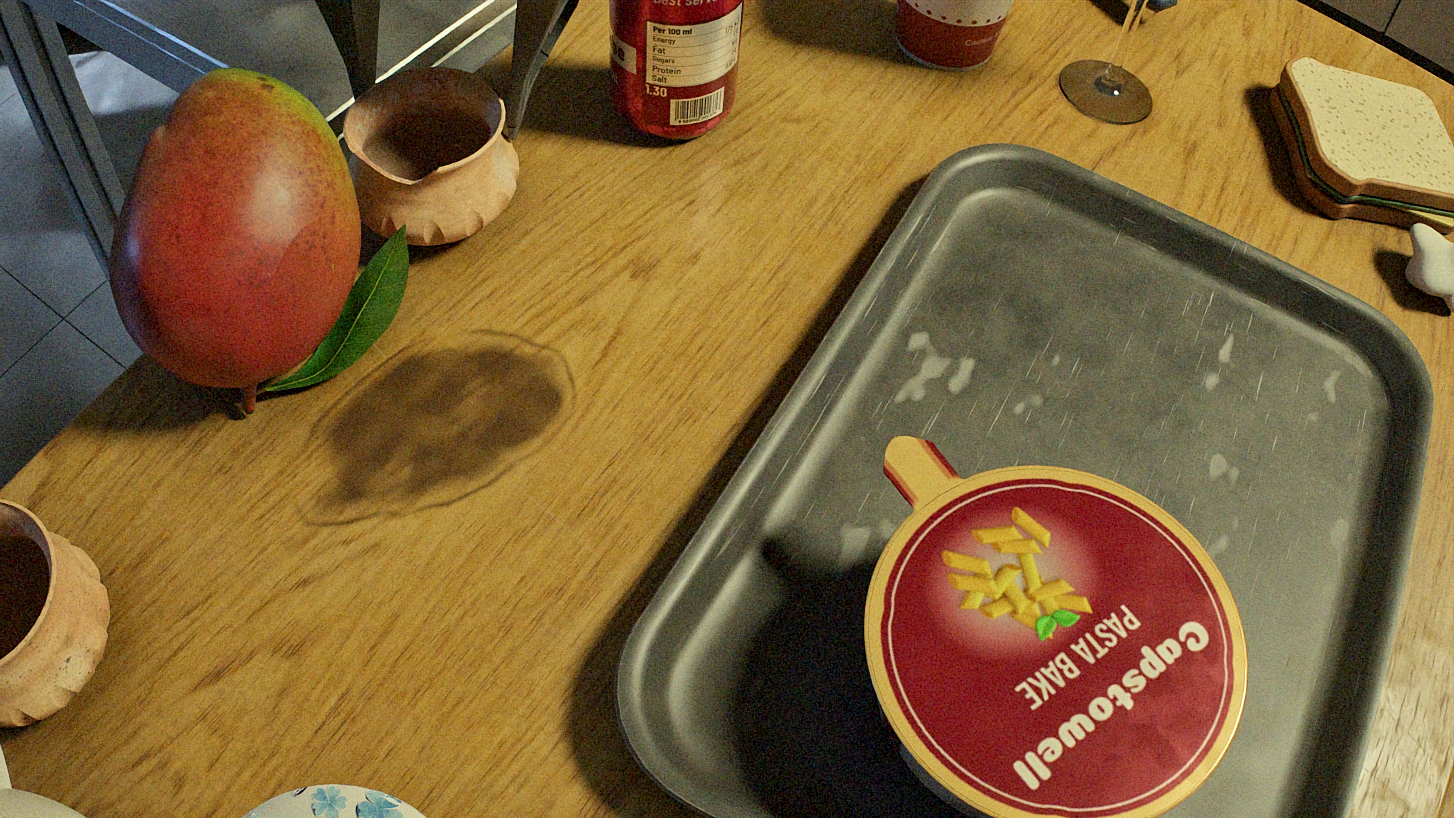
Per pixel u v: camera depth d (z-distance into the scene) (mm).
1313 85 623
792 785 405
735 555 453
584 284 537
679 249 553
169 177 419
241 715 408
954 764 359
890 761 412
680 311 531
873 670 377
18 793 331
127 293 420
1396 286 576
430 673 424
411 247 545
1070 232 573
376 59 538
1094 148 618
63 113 855
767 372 514
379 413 489
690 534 466
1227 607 396
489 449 482
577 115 605
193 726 403
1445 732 426
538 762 407
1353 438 509
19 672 364
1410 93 632
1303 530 478
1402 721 429
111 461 466
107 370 1628
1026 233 570
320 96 575
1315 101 614
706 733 414
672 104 566
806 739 415
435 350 511
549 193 570
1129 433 503
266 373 454
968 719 368
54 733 394
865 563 459
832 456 487
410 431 485
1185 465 495
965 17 608
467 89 533
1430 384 509
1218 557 468
